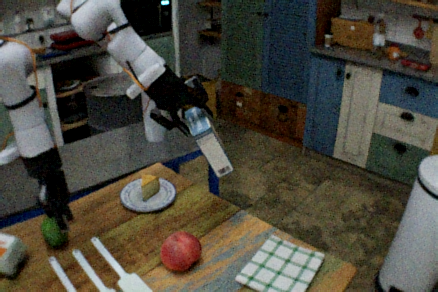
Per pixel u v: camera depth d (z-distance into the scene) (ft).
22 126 1.779
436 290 4.314
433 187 3.654
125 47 2.127
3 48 1.647
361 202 6.951
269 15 8.661
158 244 2.627
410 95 6.386
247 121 10.395
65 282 2.120
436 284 4.434
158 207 3.010
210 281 2.274
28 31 7.642
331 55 7.343
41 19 8.046
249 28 9.283
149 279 2.273
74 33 7.601
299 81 8.629
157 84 2.243
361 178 7.834
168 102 2.367
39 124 1.843
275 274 2.253
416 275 3.987
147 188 3.126
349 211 6.696
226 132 10.292
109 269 2.333
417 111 6.353
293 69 8.655
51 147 1.903
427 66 6.182
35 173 1.844
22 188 3.263
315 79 7.980
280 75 9.004
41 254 2.387
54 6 8.216
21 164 3.717
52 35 7.613
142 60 2.180
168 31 9.261
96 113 6.525
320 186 7.613
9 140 6.608
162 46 9.181
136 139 4.412
